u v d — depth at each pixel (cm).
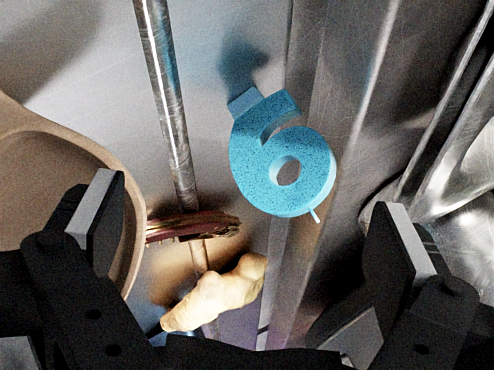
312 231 43.0
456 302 11.3
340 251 47.8
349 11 24.1
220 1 24.5
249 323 81.4
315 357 9.8
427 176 26.1
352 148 30.5
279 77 31.7
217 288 52.0
